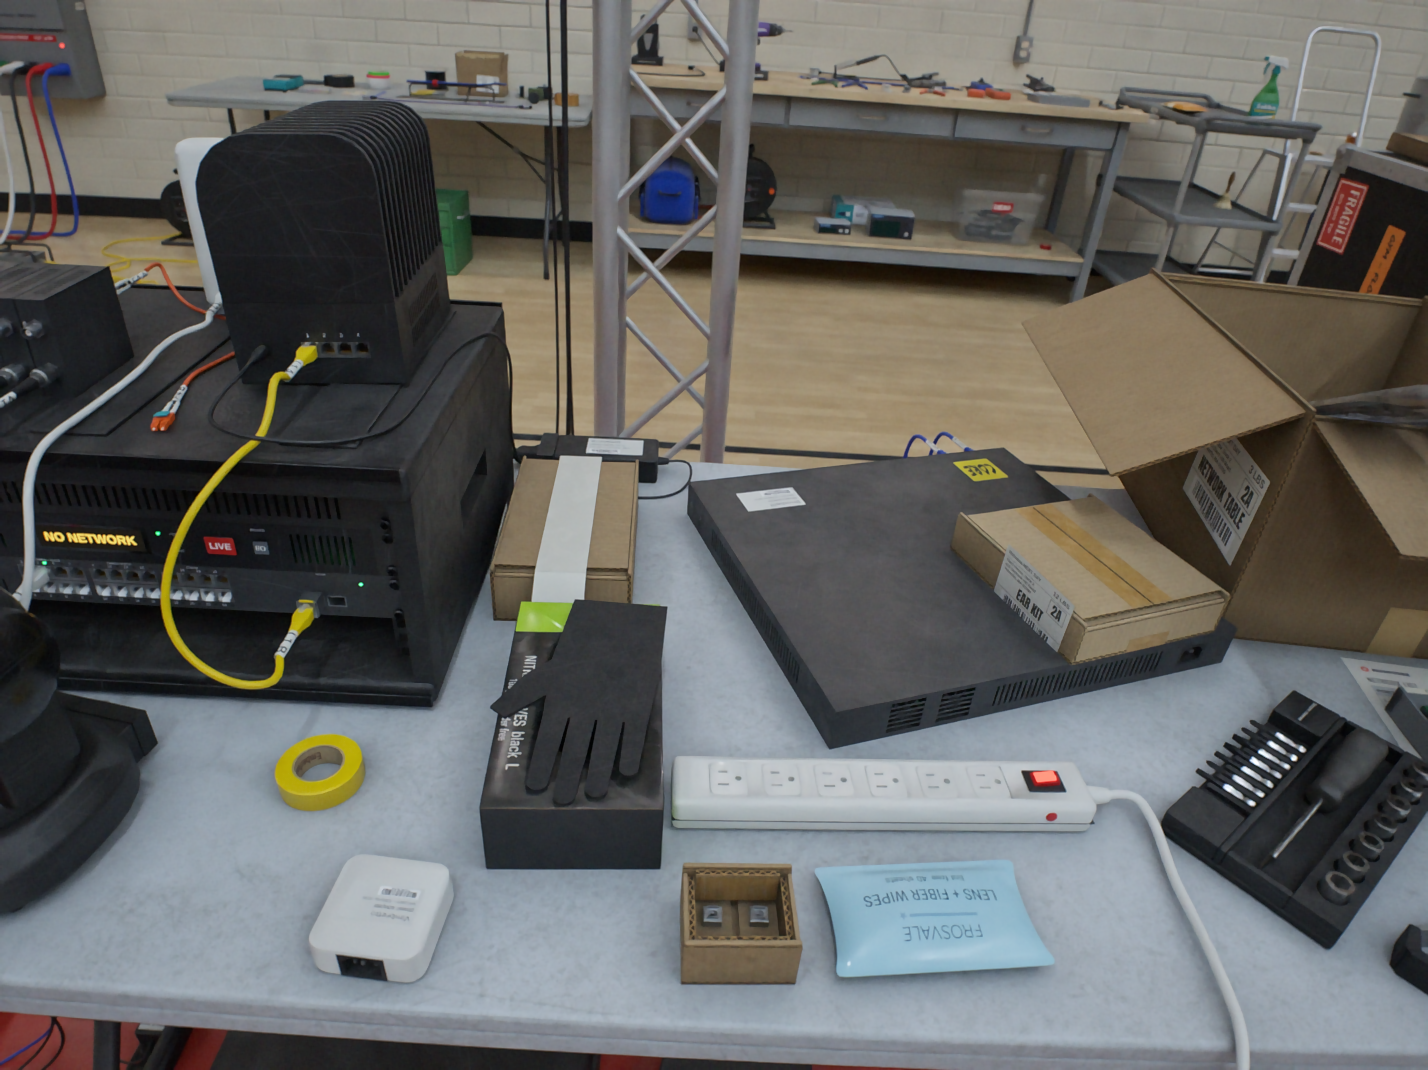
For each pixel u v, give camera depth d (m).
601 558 0.882
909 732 0.790
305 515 0.711
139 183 4.727
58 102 4.513
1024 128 3.918
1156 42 4.332
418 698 0.766
